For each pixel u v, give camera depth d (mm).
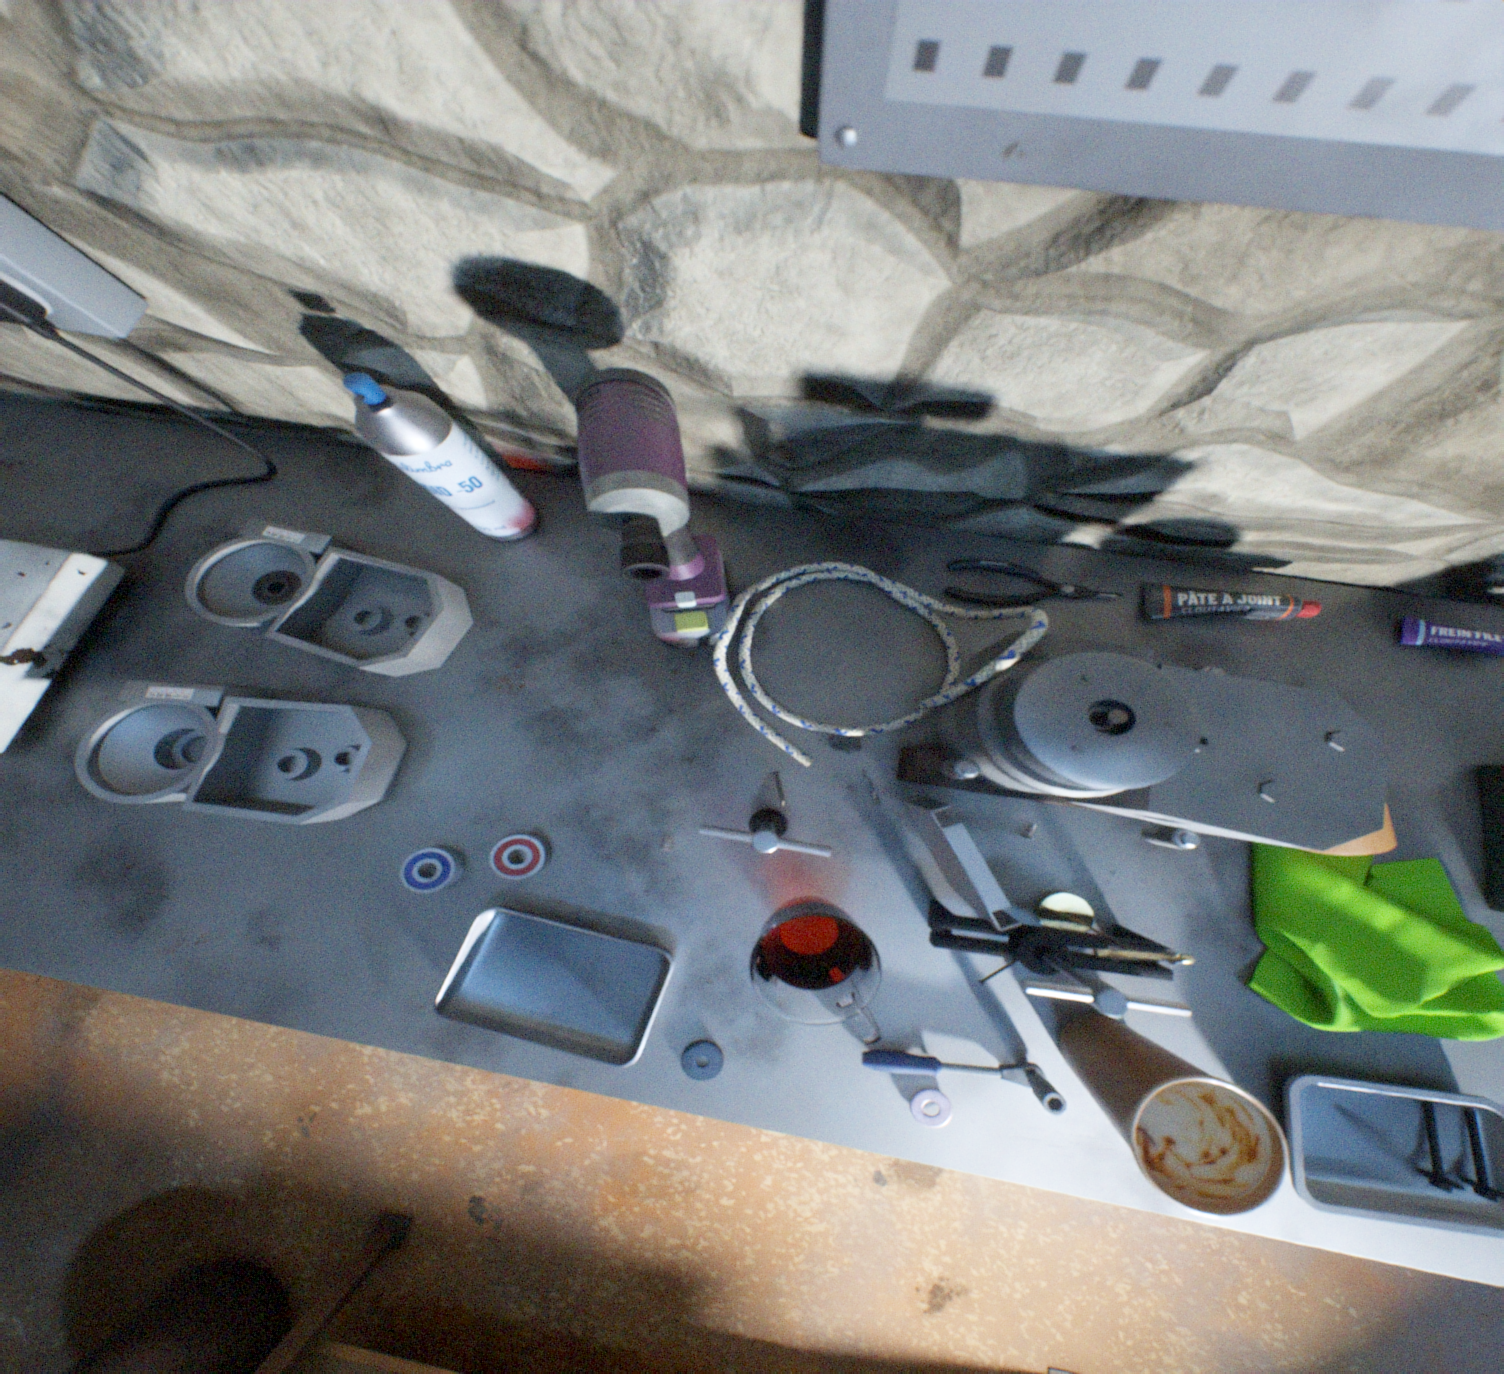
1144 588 498
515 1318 1051
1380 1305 1036
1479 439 317
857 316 305
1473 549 422
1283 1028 404
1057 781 304
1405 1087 378
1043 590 507
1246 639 490
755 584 494
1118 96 183
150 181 295
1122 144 196
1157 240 239
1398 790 451
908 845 445
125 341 450
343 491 550
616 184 255
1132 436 362
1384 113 176
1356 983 390
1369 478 364
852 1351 1029
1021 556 517
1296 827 304
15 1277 1082
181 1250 1090
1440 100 171
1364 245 228
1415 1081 393
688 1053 402
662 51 203
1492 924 421
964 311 290
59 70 246
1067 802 395
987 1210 1087
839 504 520
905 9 171
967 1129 389
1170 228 234
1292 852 423
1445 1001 389
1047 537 515
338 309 370
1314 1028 403
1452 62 162
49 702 492
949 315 294
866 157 213
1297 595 502
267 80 236
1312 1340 1023
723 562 496
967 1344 1030
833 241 264
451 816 457
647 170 246
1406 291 243
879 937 426
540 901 437
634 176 250
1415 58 163
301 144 261
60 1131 1151
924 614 493
